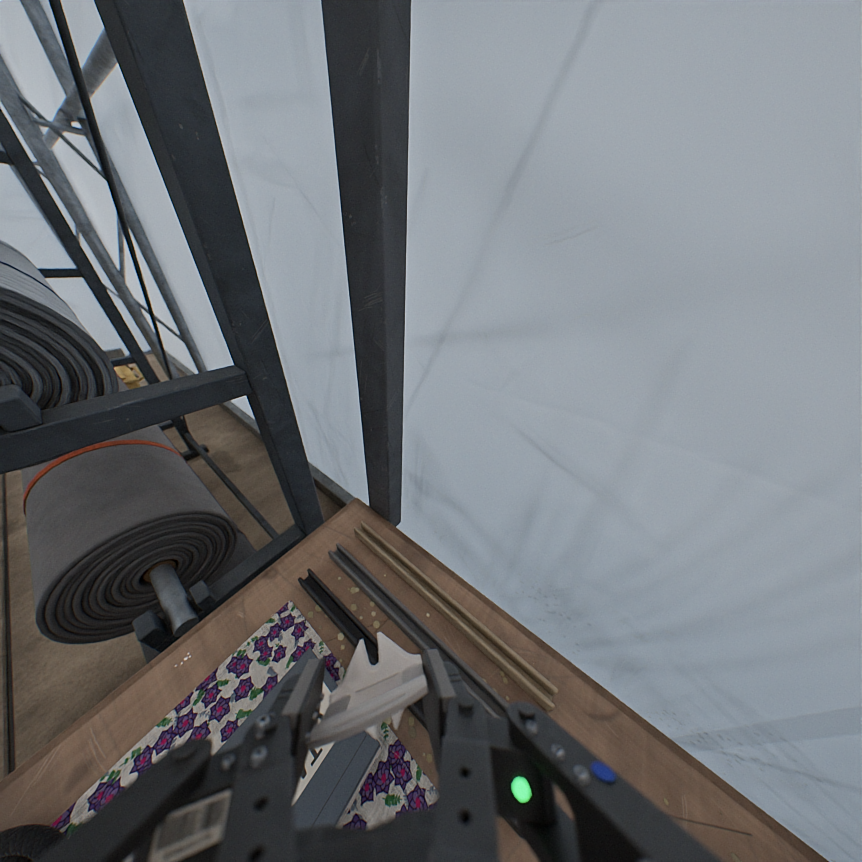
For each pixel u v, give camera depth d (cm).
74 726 22.9
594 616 73.7
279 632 29.2
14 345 27.6
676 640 61.2
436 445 83.9
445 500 94.4
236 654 27.4
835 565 39.5
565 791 6.1
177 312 192.3
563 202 40.6
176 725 23.2
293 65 58.2
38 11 117.5
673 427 44.6
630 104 32.8
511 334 54.6
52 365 30.1
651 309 39.7
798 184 28.4
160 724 23.2
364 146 18.0
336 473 146.4
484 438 70.5
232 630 29.2
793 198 28.9
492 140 42.6
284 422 42.9
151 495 48.5
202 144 24.5
